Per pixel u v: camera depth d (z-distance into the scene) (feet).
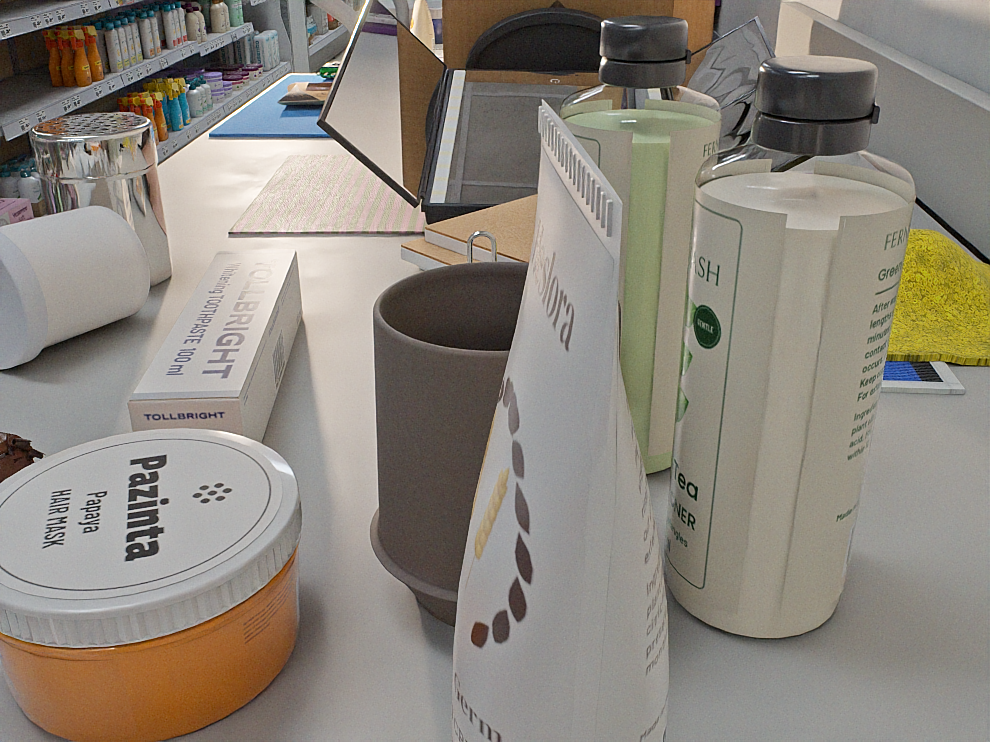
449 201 2.309
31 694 0.938
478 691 0.666
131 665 0.902
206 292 1.668
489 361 0.919
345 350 1.771
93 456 1.095
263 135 3.280
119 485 1.041
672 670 1.044
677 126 1.258
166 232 2.080
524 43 3.064
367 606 1.140
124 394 1.622
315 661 1.060
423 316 1.129
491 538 0.627
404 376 0.965
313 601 1.149
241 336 1.503
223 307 1.608
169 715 0.944
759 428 0.971
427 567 1.039
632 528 0.563
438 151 2.501
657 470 1.389
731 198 0.968
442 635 1.095
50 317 1.664
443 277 1.126
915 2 2.840
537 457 0.568
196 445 1.115
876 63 2.929
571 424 0.529
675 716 0.986
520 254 1.897
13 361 1.665
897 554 1.222
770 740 0.958
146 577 0.902
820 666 1.048
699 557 1.074
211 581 0.899
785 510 1.008
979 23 2.412
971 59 2.454
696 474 1.042
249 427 1.385
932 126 2.491
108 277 1.752
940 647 1.073
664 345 1.297
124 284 1.787
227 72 16.868
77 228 1.739
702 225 0.951
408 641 1.087
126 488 1.036
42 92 11.224
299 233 2.366
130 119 2.002
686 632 1.097
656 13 3.088
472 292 1.148
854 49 3.145
